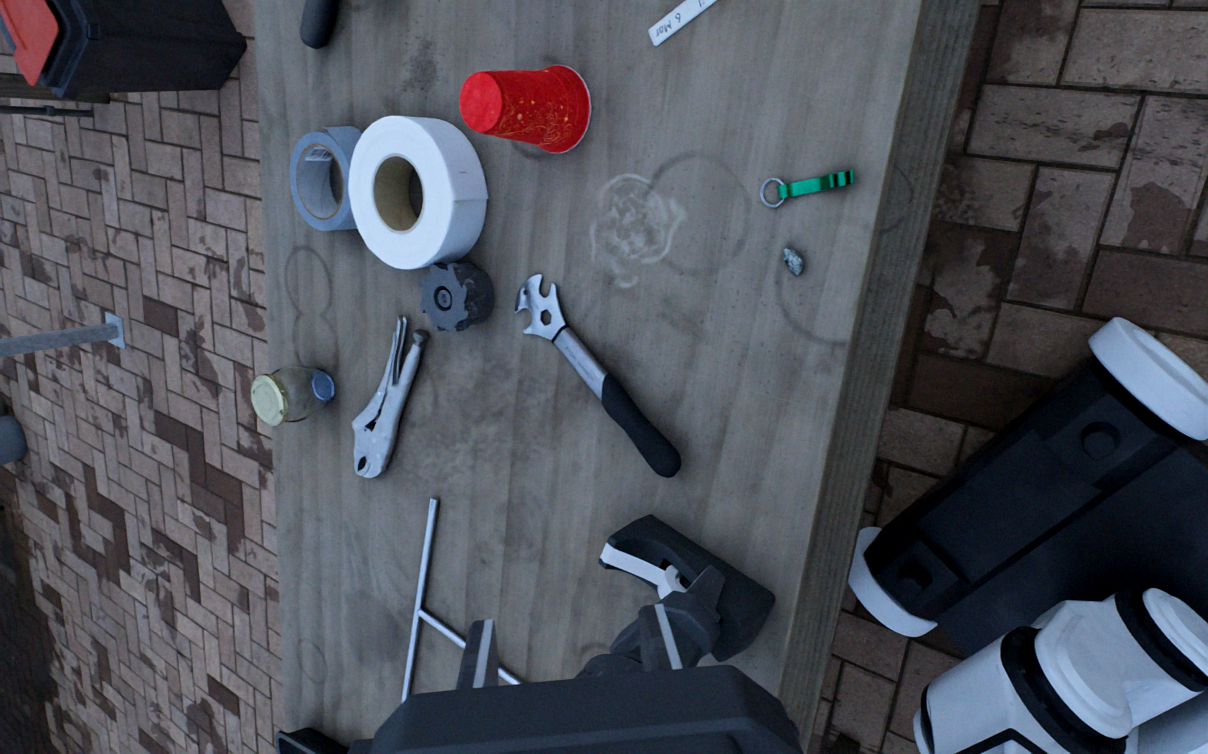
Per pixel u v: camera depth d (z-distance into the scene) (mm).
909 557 1281
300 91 967
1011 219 1283
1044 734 758
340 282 1005
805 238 662
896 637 1555
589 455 842
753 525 750
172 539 3182
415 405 978
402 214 888
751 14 645
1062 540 1190
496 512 941
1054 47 1202
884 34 594
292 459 1154
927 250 1362
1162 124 1151
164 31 2035
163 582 3317
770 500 735
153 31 2008
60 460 3626
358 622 1153
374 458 1019
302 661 1266
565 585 905
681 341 749
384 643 1129
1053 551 1200
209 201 2511
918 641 1534
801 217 659
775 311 690
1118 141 1183
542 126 715
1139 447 1071
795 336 685
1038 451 1160
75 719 4302
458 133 832
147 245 2782
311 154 930
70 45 1893
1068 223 1242
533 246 821
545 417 864
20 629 4478
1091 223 1225
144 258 2812
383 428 995
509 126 689
